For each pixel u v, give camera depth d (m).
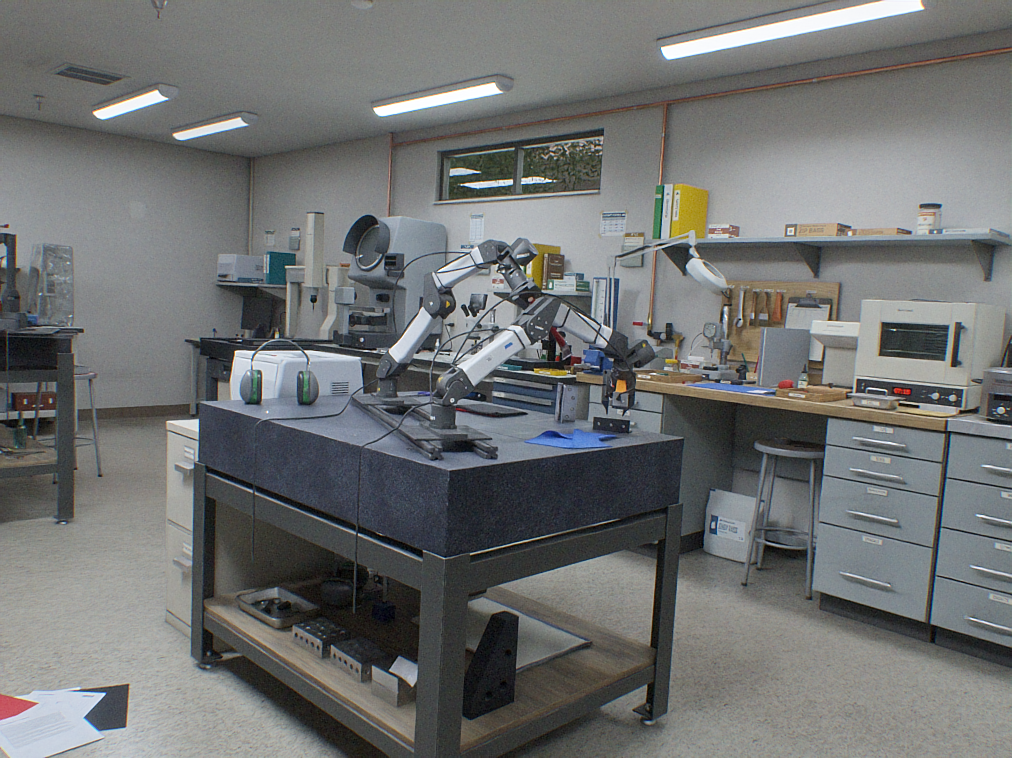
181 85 5.412
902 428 3.247
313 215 6.632
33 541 3.946
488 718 2.062
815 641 3.241
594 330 2.124
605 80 4.745
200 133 6.661
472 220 6.008
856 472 3.379
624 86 4.851
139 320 7.660
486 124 5.875
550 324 2.139
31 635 2.911
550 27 3.889
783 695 2.763
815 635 3.303
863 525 3.367
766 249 4.407
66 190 7.111
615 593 3.663
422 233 5.993
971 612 3.094
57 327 6.532
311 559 3.080
